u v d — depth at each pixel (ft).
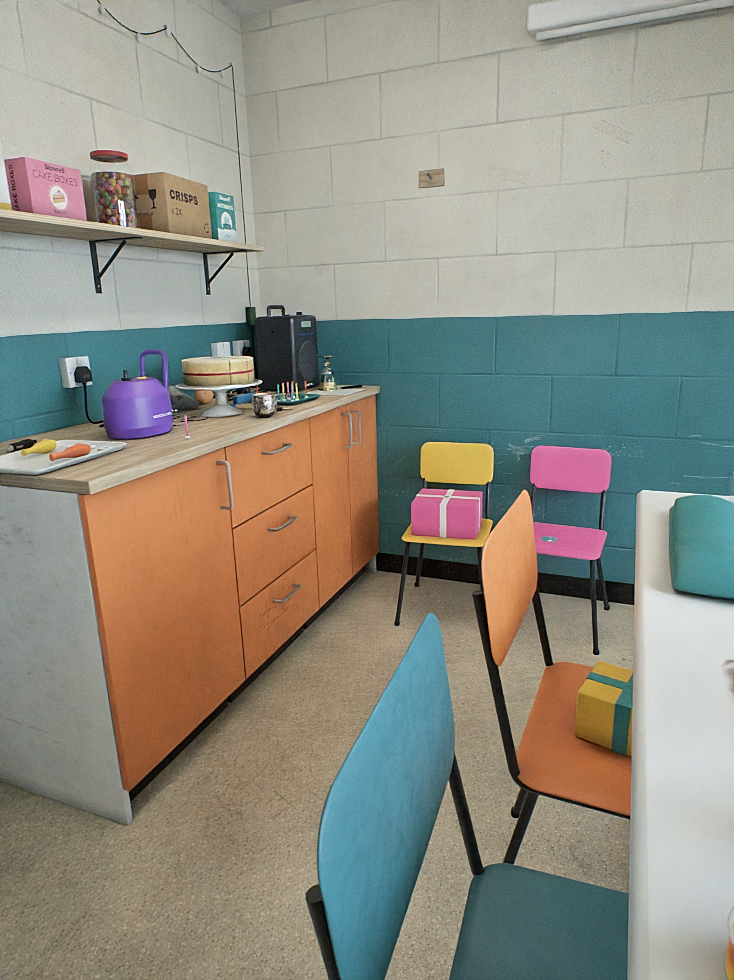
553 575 8.721
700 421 7.560
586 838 4.775
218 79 8.090
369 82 7.993
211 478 5.578
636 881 1.672
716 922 1.528
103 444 5.254
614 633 7.708
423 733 2.260
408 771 2.078
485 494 8.802
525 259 7.833
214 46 7.969
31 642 4.881
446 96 7.699
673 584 3.290
